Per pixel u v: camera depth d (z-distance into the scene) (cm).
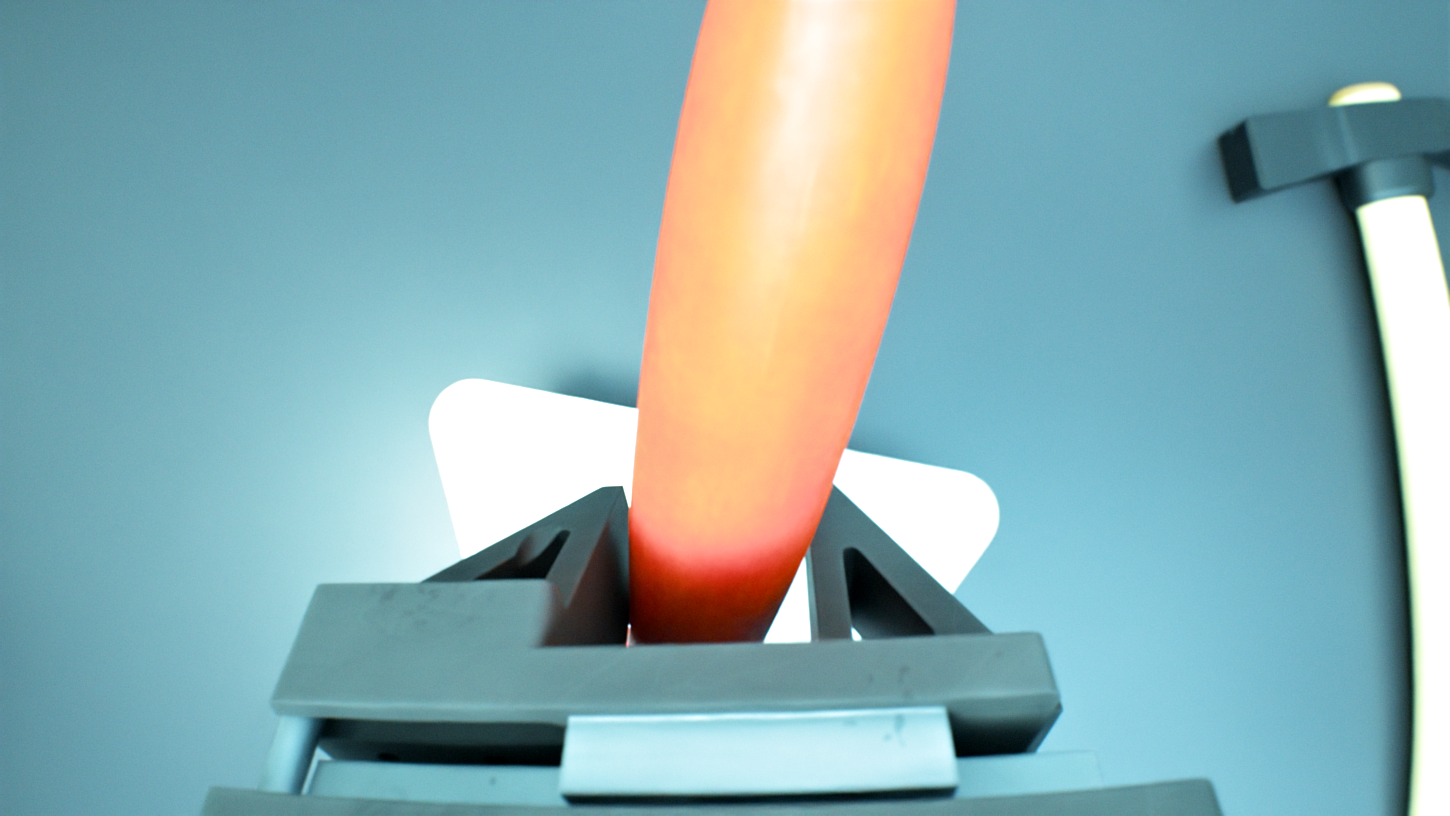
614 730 7.6
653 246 29.8
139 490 30.1
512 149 30.1
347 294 30.1
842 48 7.0
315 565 29.8
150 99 30.8
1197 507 28.7
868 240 8.1
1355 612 28.3
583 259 29.8
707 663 7.8
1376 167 26.4
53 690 30.0
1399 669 28.1
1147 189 29.2
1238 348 28.8
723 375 8.8
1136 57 29.4
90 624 30.0
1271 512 28.6
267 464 30.0
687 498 10.0
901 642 7.8
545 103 30.1
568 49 30.2
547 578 10.1
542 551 11.4
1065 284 29.2
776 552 10.6
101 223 30.6
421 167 30.2
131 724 29.8
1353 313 28.7
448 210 30.1
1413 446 26.7
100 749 29.8
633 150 29.9
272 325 30.2
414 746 8.6
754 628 11.7
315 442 29.9
